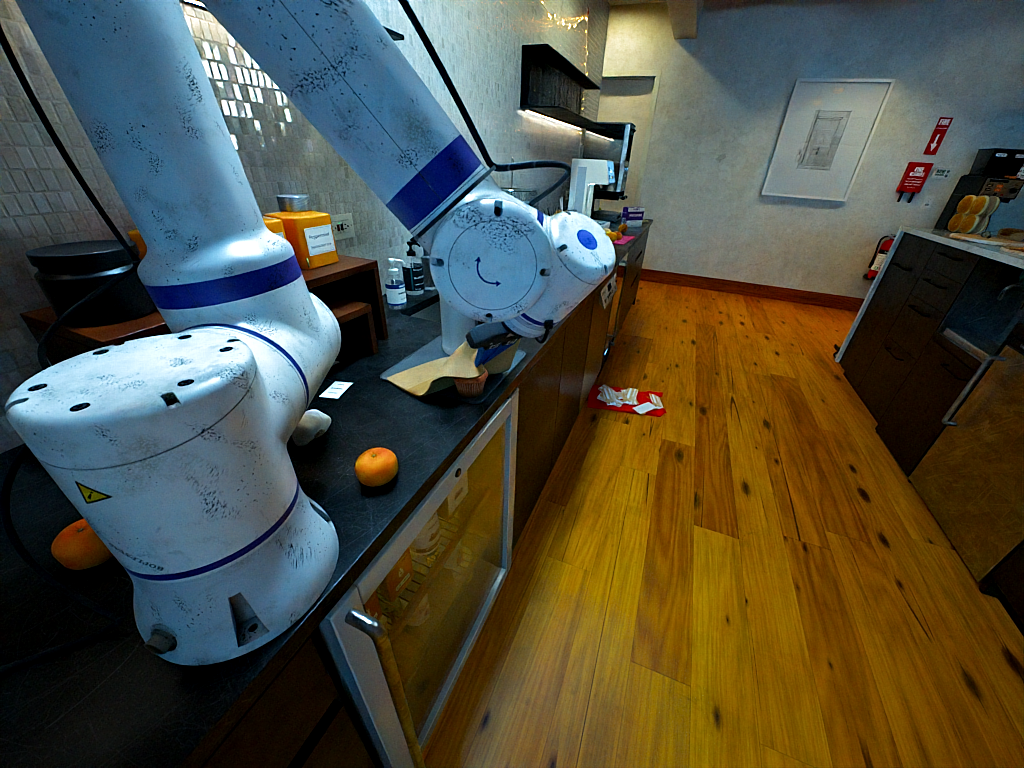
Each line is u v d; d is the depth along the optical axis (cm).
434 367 90.7
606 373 275.0
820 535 158.9
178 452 28.7
